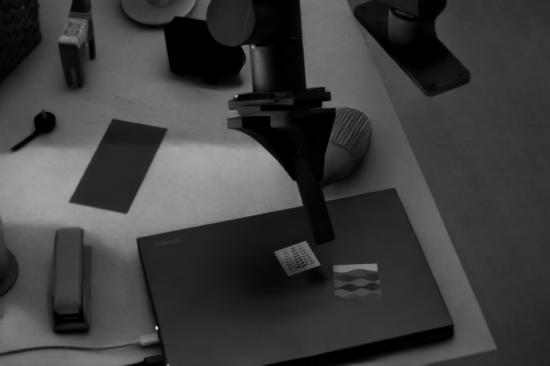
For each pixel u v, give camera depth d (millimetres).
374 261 1533
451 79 1764
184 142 1706
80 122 1737
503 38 3167
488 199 2803
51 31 1868
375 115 1734
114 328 1500
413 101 3018
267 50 1414
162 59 1820
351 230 1567
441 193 2818
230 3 1353
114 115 1744
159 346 1481
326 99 1457
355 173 1662
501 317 2584
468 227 2750
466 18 3221
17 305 1526
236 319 1479
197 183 1655
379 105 1747
